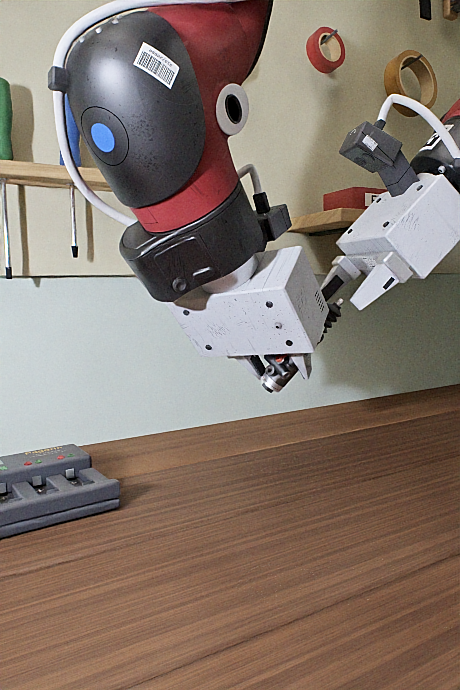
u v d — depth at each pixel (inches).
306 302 17.36
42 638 12.17
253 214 16.41
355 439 27.47
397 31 35.59
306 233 33.12
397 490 20.55
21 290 25.71
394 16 35.35
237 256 15.96
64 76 13.31
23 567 15.31
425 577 14.33
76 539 16.97
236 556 15.72
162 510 19.08
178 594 13.82
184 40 13.58
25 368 26.09
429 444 26.33
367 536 16.81
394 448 25.80
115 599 13.65
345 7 33.25
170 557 15.75
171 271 15.87
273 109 31.19
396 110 36.11
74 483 20.64
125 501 19.97
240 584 14.22
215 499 19.98
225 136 14.81
